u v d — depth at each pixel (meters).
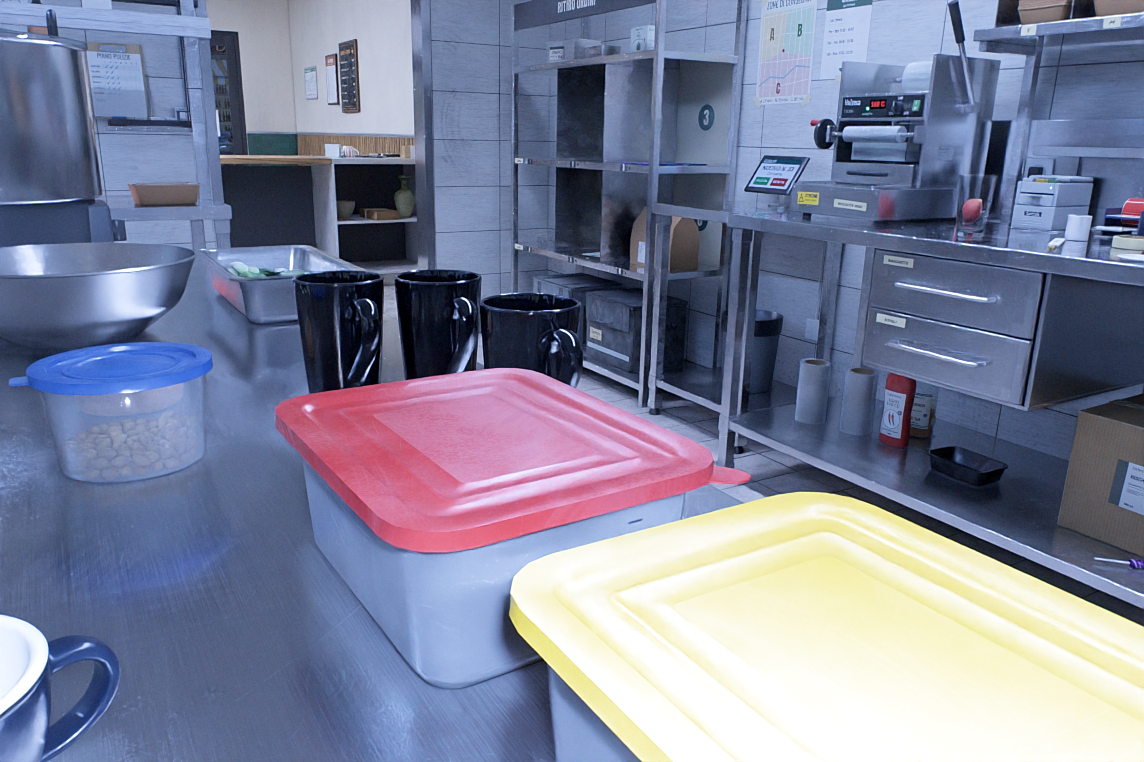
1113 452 1.986
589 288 4.265
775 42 3.381
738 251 2.717
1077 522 2.079
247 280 1.065
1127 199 2.330
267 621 0.439
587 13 3.686
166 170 3.985
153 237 4.026
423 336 0.787
